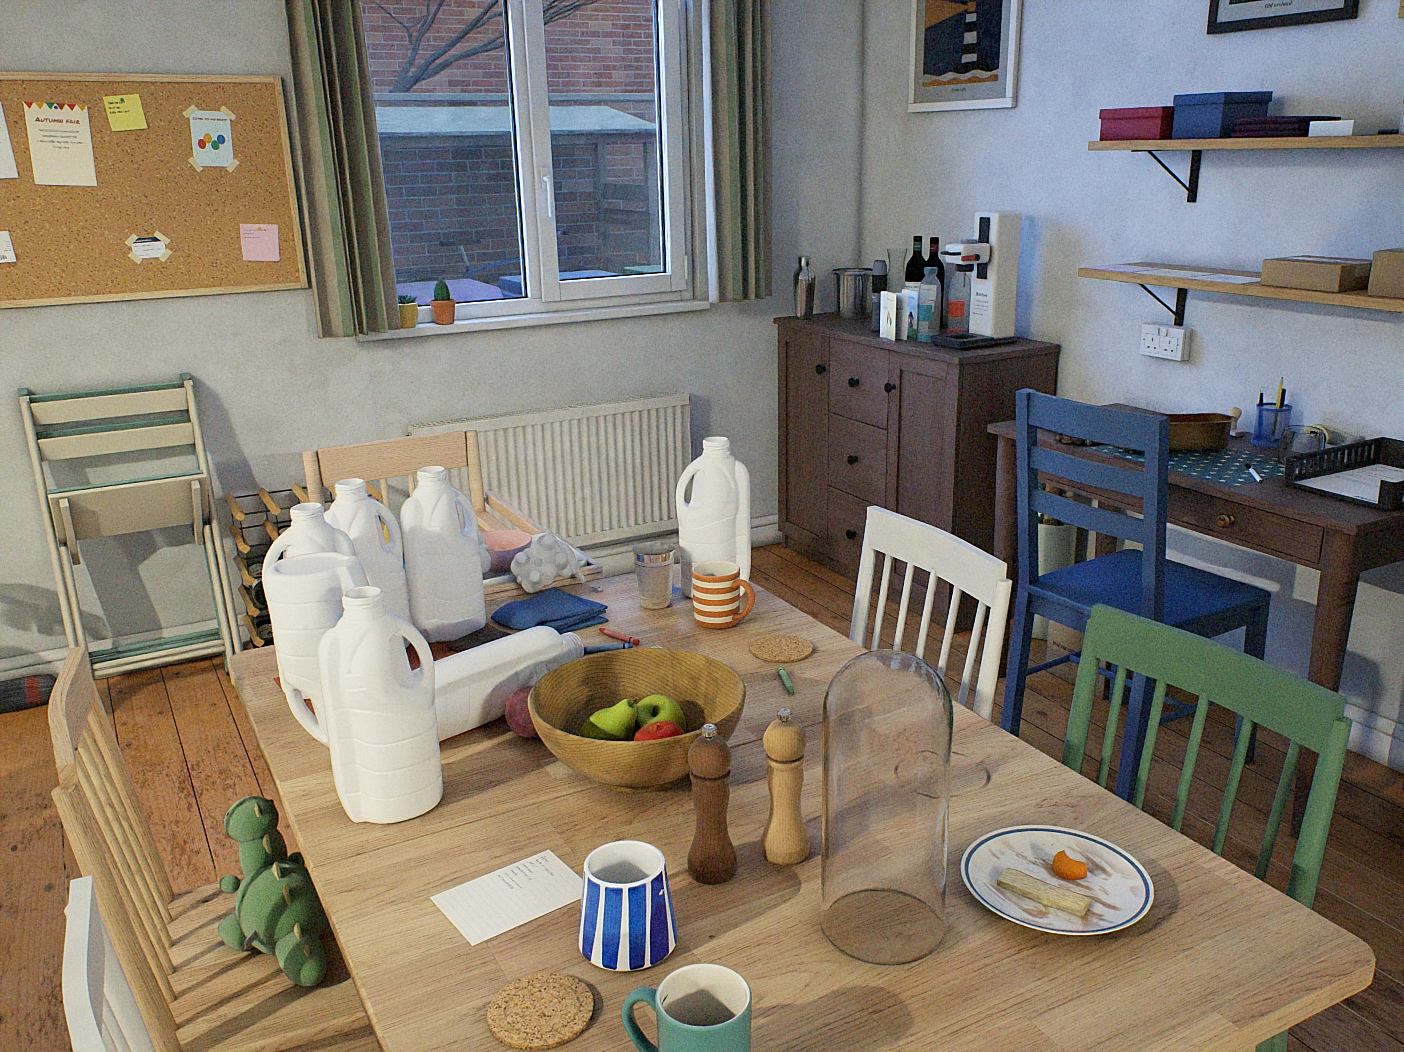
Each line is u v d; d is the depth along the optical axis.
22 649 3.573
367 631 1.393
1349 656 3.077
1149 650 1.678
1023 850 1.363
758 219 4.201
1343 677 3.102
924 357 3.725
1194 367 3.342
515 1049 1.094
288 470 3.800
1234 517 2.731
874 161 4.438
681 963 1.202
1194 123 2.959
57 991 2.329
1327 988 1.154
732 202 4.121
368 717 1.412
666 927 1.201
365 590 1.429
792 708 1.731
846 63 4.368
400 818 1.459
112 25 3.271
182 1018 1.578
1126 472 2.656
